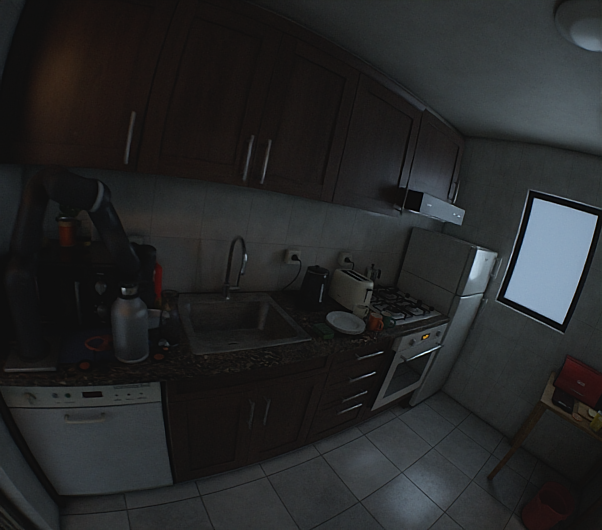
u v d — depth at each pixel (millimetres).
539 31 619
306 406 1306
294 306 1516
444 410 2109
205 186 1244
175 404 872
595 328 1313
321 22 1118
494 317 2045
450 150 1677
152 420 844
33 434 574
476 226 2219
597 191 1310
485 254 1834
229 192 1320
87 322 811
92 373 656
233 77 849
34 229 519
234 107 895
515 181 1890
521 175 1840
